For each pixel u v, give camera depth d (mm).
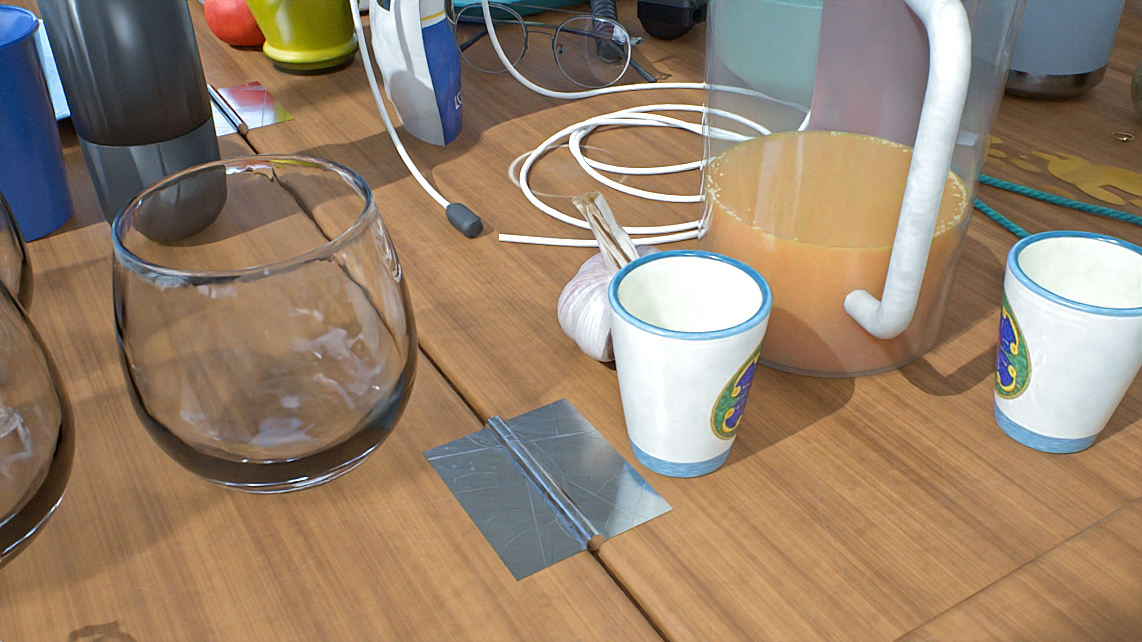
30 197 490
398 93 581
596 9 708
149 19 428
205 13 705
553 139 576
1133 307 360
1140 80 583
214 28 699
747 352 329
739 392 340
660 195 526
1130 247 358
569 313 405
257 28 695
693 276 361
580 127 586
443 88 574
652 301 362
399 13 545
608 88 642
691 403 335
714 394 333
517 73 608
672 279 361
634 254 395
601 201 386
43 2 422
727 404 340
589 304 395
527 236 494
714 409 338
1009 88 623
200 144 470
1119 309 326
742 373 334
